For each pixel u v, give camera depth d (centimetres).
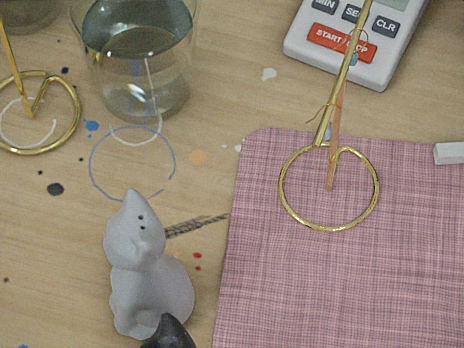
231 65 75.1
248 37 76.1
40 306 67.6
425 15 76.7
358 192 70.4
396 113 73.2
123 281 61.8
